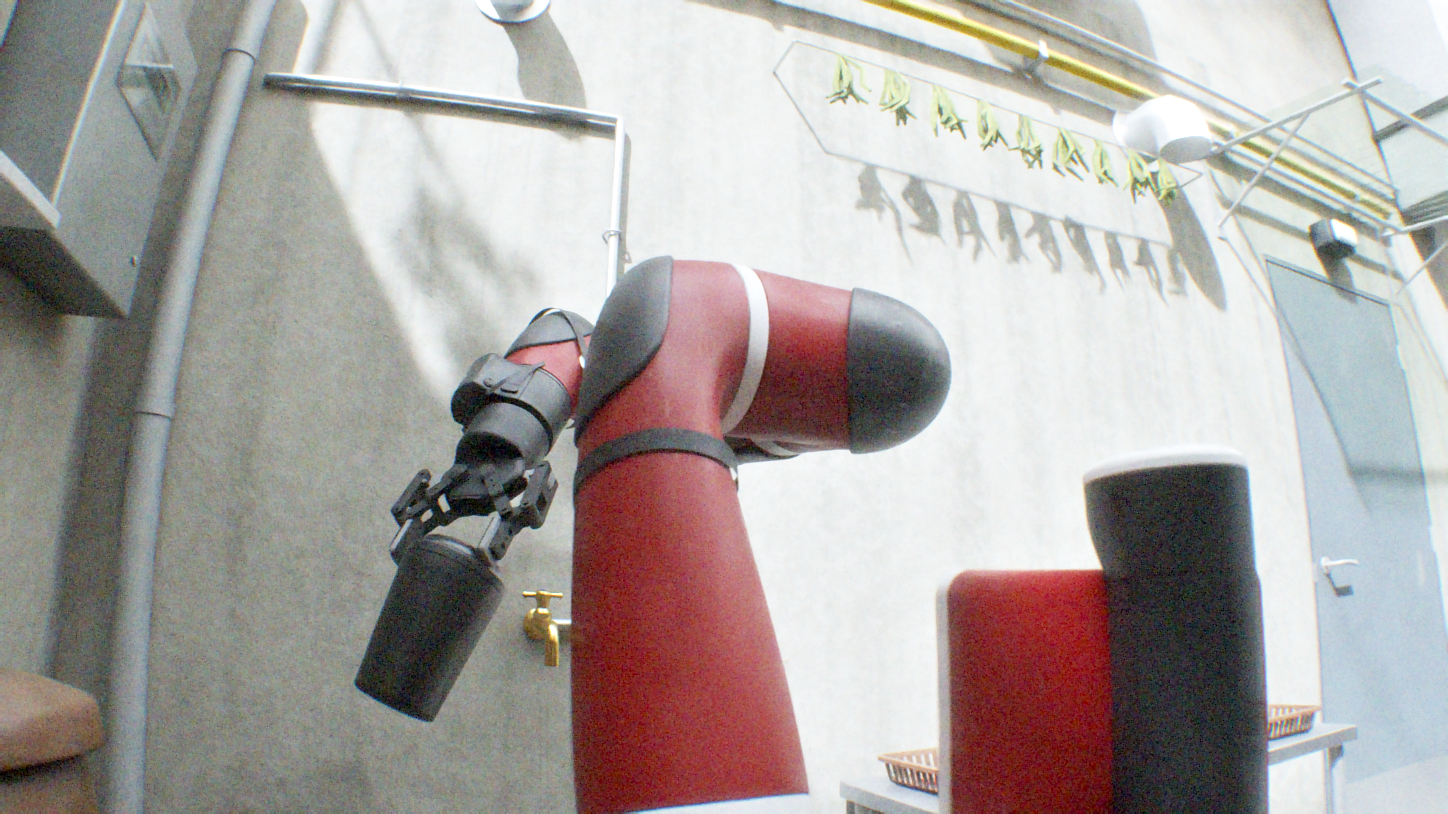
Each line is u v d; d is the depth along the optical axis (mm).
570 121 1700
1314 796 2051
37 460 1037
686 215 1743
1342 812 1488
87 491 1197
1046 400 1975
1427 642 2451
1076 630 340
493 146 1625
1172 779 304
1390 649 2350
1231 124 2512
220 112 1342
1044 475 1918
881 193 1945
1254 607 323
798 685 1582
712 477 388
